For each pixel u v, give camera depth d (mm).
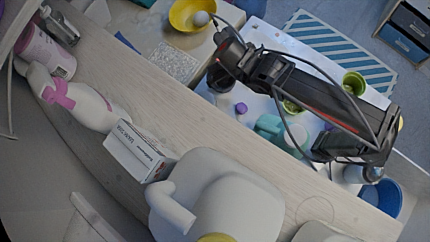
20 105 354
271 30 934
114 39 500
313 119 847
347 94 389
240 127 452
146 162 318
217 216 206
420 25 1542
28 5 139
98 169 424
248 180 251
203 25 892
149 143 338
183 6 917
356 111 394
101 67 482
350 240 267
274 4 2118
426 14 1421
